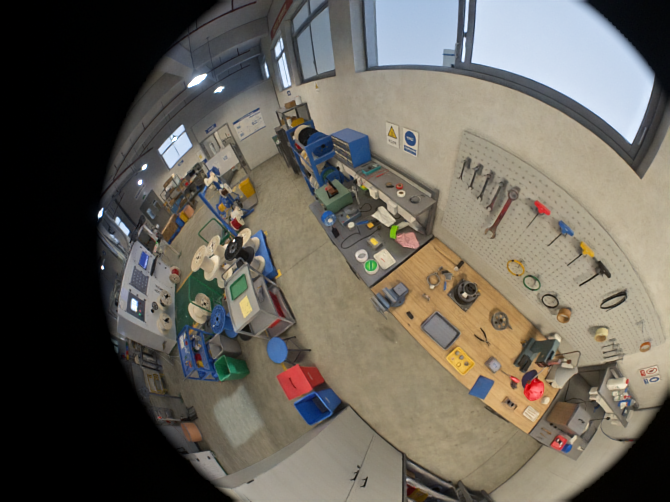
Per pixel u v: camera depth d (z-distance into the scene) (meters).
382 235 1.620
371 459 0.676
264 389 1.317
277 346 1.351
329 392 1.373
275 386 1.383
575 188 0.467
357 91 1.089
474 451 0.949
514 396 0.811
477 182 0.882
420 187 1.351
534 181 0.608
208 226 2.966
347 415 1.142
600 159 0.304
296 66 1.549
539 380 0.782
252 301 1.304
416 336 1.143
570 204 0.509
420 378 1.602
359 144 1.338
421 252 1.520
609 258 0.409
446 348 1.067
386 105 1.008
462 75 0.573
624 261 0.332
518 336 1.083
